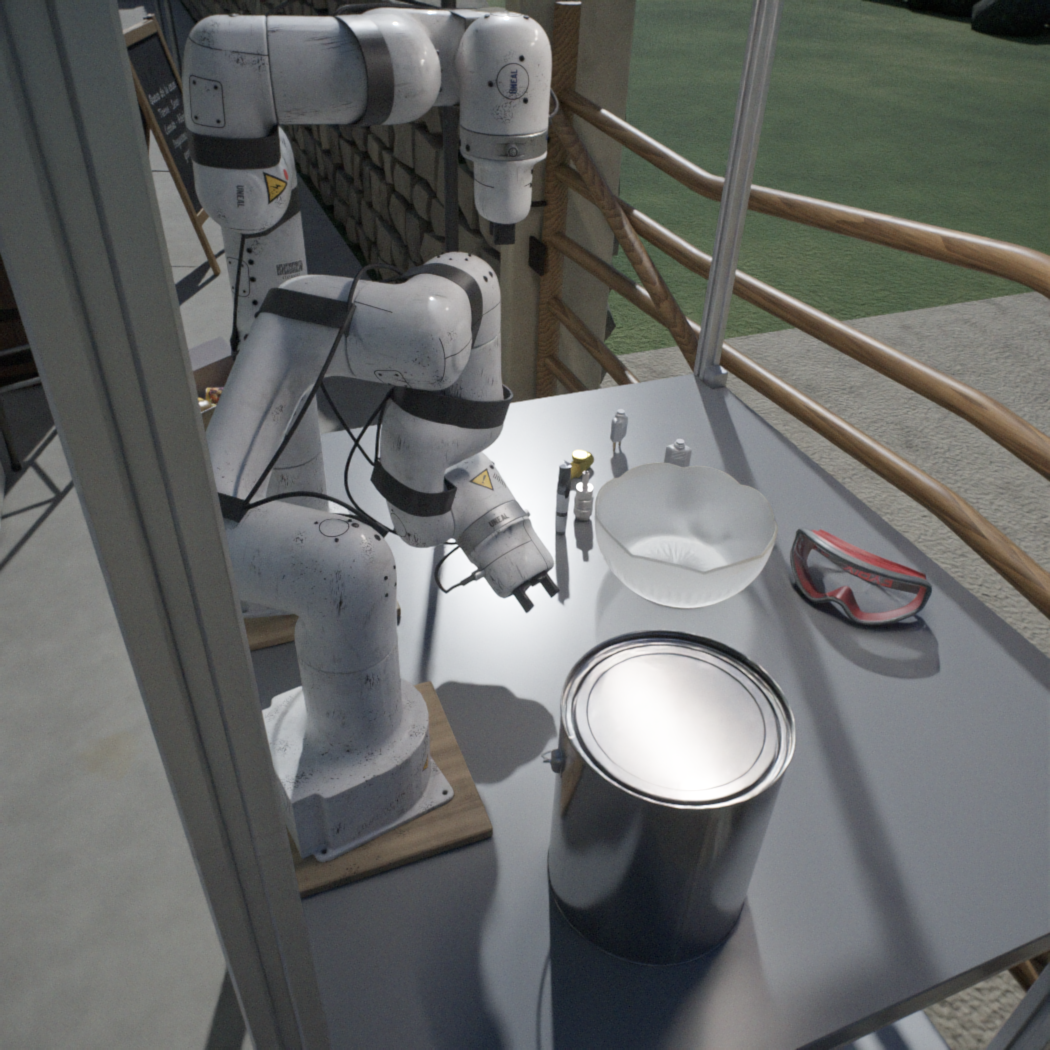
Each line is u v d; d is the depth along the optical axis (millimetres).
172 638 239
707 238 4622
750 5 12985
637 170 5621
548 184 2213
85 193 176
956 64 9394
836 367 3374
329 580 632
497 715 893
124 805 1713
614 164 2319
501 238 832
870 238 1267
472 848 771
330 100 717
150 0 10794
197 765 265
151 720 250
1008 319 3810
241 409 688
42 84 164
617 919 668
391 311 694
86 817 1689
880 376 3326
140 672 238
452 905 728
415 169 3102
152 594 226
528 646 973
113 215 174
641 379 3236
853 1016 669
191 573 227
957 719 911
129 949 1490
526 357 2549
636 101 7299
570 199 2327
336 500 644
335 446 1289
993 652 992
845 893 750
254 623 969
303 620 662
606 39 2132
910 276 4284
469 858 763
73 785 1746
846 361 3419
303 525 646
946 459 2864
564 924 719
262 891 321
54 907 1544
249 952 328
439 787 800
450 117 1084
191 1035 1385
